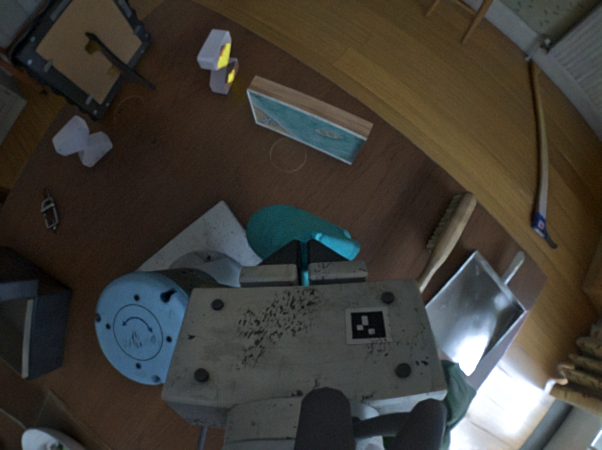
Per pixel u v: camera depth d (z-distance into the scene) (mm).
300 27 1270
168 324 202
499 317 420
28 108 1217
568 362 1137
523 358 1140
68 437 337
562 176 1232
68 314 405
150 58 452
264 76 450
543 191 1183
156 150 436
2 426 368
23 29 997
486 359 414
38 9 1039
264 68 452
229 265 375
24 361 300
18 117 1211
